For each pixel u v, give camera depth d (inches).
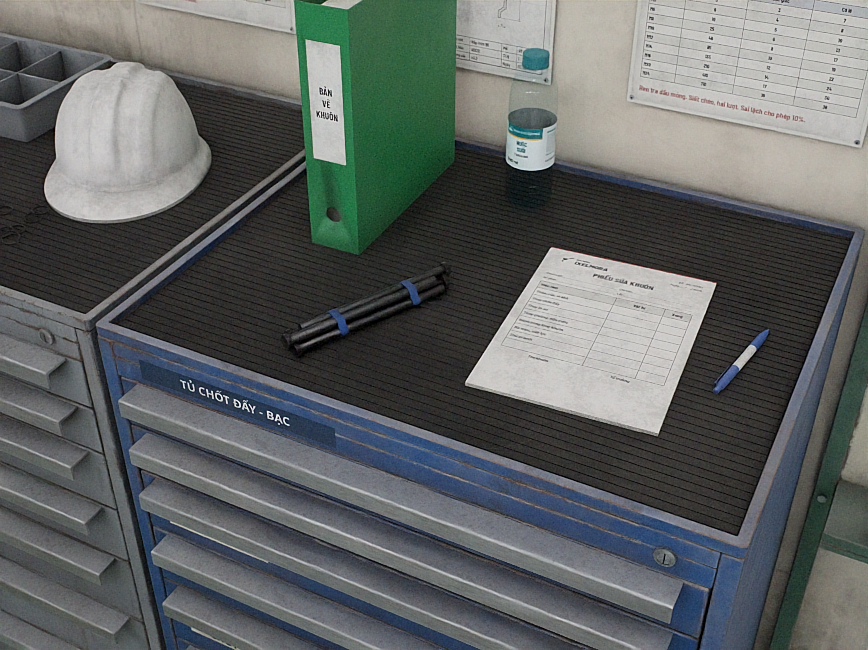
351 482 45.15
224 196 59.59
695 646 42.46
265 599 52.69
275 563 50.45
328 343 48.93
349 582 48.55
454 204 58.97
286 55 67.95
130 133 57.42
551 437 43.89
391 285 52.67
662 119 58.66
